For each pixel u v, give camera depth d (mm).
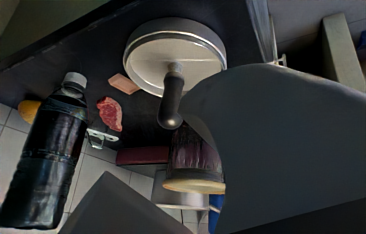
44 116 267
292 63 1505
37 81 350
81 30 243
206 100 52
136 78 280
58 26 312
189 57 244
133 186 748
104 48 265
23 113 403
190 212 1077
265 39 647
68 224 66
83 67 304
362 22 1173
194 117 53
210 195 1129
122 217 72
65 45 266
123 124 485
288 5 1119
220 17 210
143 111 416
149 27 213
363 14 1131
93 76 323
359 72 973
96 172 623
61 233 65
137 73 280
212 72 263
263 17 698
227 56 258
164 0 199
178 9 206
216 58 241
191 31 206
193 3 199
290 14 1165
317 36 1280
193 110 54
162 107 226
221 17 210
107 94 368
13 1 499
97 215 65
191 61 249
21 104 401
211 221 1071
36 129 261
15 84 365
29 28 379
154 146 557
